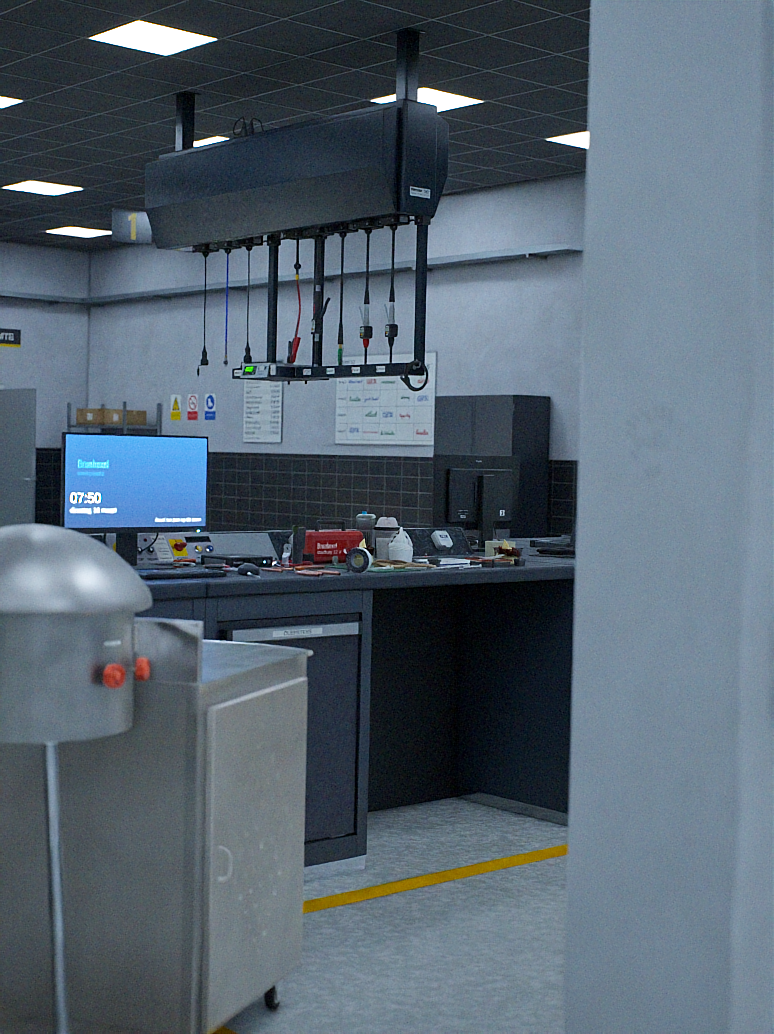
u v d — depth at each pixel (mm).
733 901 2607
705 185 2638
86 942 3453
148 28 9193
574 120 11458
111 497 5071
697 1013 2662
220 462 17642
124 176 14250
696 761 2660
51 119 11844
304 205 9587
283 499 16774
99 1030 3396
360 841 5255
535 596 6078
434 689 6335
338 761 5191
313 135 9416
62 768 3461
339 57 9793
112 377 19370
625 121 2767
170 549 5477
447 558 6085
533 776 6092
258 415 17089
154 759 3384
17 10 8903
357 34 9246
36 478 18412
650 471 2730
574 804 2868
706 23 2634
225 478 17571
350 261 15924
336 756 5185
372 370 9306
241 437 17352
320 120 9563
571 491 13682
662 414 2709
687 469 2670
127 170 13939
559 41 9298
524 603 6122
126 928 3418
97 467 5034
